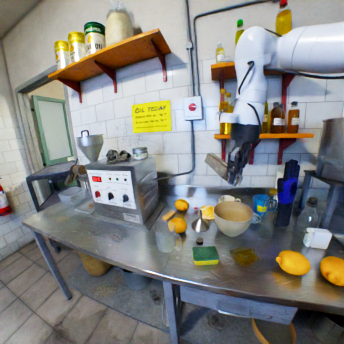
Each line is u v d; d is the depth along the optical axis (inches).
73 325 32.86
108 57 30.59
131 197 26.92
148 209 30.45
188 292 19.11
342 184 18.29
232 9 25.50
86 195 45.16
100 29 29.85
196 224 26.46
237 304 16.85
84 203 39.05
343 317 21.61
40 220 30.96
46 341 29.00
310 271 14.85
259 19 24.54
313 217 24.49
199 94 32.98
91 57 29.34
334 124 18.89
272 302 13.23
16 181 61.54
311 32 6.51
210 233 24.92
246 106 11.35
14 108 59.53
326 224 20.36
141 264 19.36
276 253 18.40
